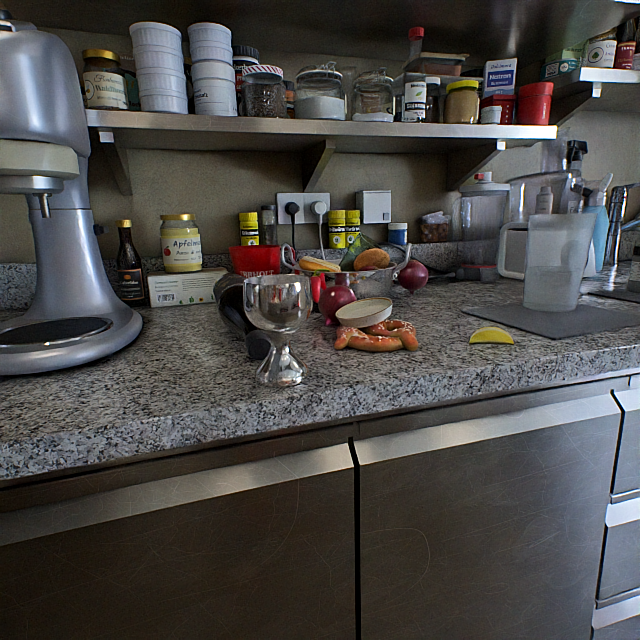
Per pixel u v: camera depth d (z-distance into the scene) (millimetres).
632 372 721
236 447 531
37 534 484
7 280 998
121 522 508
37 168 574
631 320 766
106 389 531
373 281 878
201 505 535
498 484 683
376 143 1057
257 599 593
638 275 975
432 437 637
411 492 633
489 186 1160
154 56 811
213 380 549
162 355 653
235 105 892
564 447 709
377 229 1292
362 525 619
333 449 598
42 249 763
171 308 980
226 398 494
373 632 673
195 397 499
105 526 504
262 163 1149
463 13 924
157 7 862
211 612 575
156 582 540
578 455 723
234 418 478
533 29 1025
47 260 765
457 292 1074
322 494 586
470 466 657
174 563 542
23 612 498
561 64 1123
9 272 995
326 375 555
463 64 1247
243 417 481
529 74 1326
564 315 812
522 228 1240
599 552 798
